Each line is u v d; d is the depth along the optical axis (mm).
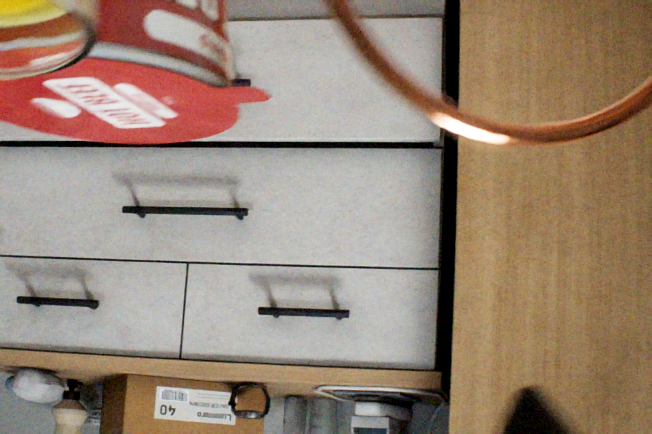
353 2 1876
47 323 1869
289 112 1813
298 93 1818
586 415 1478
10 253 1918
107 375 1918
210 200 1852
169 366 1788
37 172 1943
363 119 1779
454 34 2047
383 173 1790
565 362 1504
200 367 1775
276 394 2073
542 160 1582
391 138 1761
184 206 1860
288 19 1898
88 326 1850
